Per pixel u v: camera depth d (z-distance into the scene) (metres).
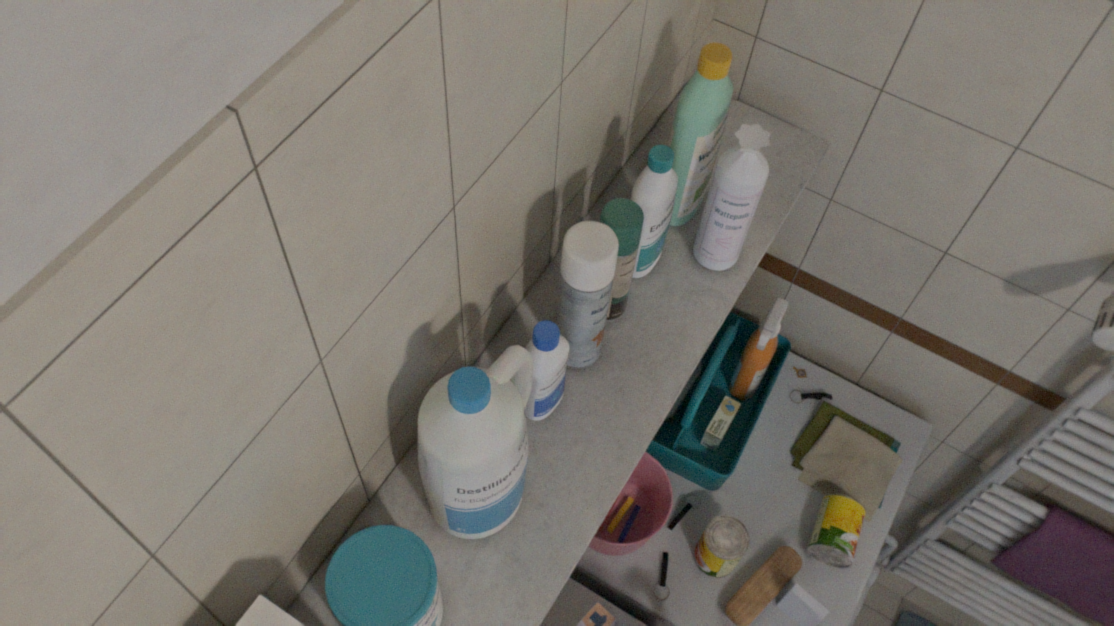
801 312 1.828
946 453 1.909
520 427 0.911
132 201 0.511
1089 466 1.573
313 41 0.583
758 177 1.117
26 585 0.588
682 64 1.394
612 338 1.209
